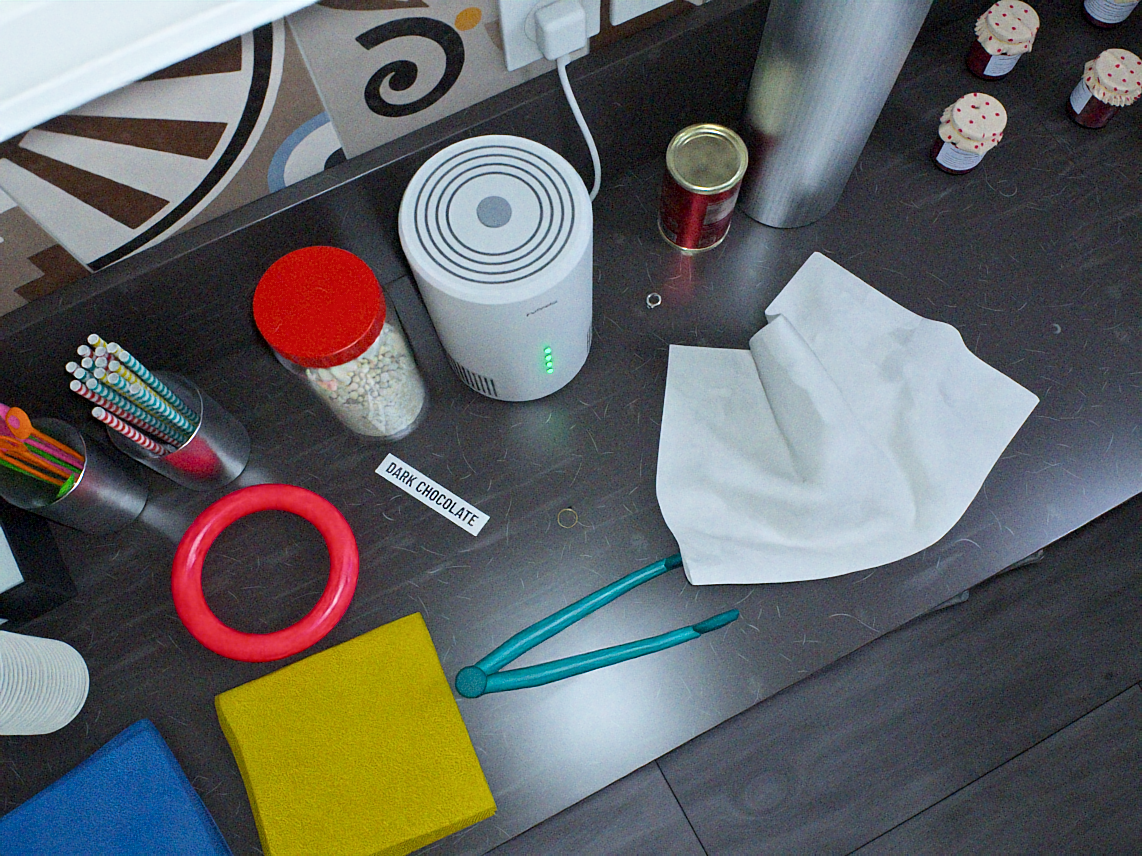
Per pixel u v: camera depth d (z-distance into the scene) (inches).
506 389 33.78
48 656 30.59
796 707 67.00
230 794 31.52
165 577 33.63
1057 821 64.63
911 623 68.61
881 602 33.17
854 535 33.73
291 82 26.20
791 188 34.63
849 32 26.73
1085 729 66.37
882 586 33.33
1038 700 66.99
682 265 36.99
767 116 31.89
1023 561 39.25
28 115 11.39
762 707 67.01
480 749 31.87
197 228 29.66
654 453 34.80
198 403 34.24
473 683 31.47
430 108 30.03
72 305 28.99
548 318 28.71
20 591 30.57
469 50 28.51
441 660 32.72
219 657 32.82
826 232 37.34
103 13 10.93
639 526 34.01
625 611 33.14
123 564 33.78
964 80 39.32
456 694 32.39
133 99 24.02
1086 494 34.22
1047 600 69.00
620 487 34.44
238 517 33.69
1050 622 68.55
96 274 29.24
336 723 31.94
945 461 33.71
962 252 37.04
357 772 31.48
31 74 11.17
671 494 33.81
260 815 31.04
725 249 37.17
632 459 34.74
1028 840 64.31
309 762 31.59
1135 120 38.74
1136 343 35.89
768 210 36.41
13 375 30.62
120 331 31.38
